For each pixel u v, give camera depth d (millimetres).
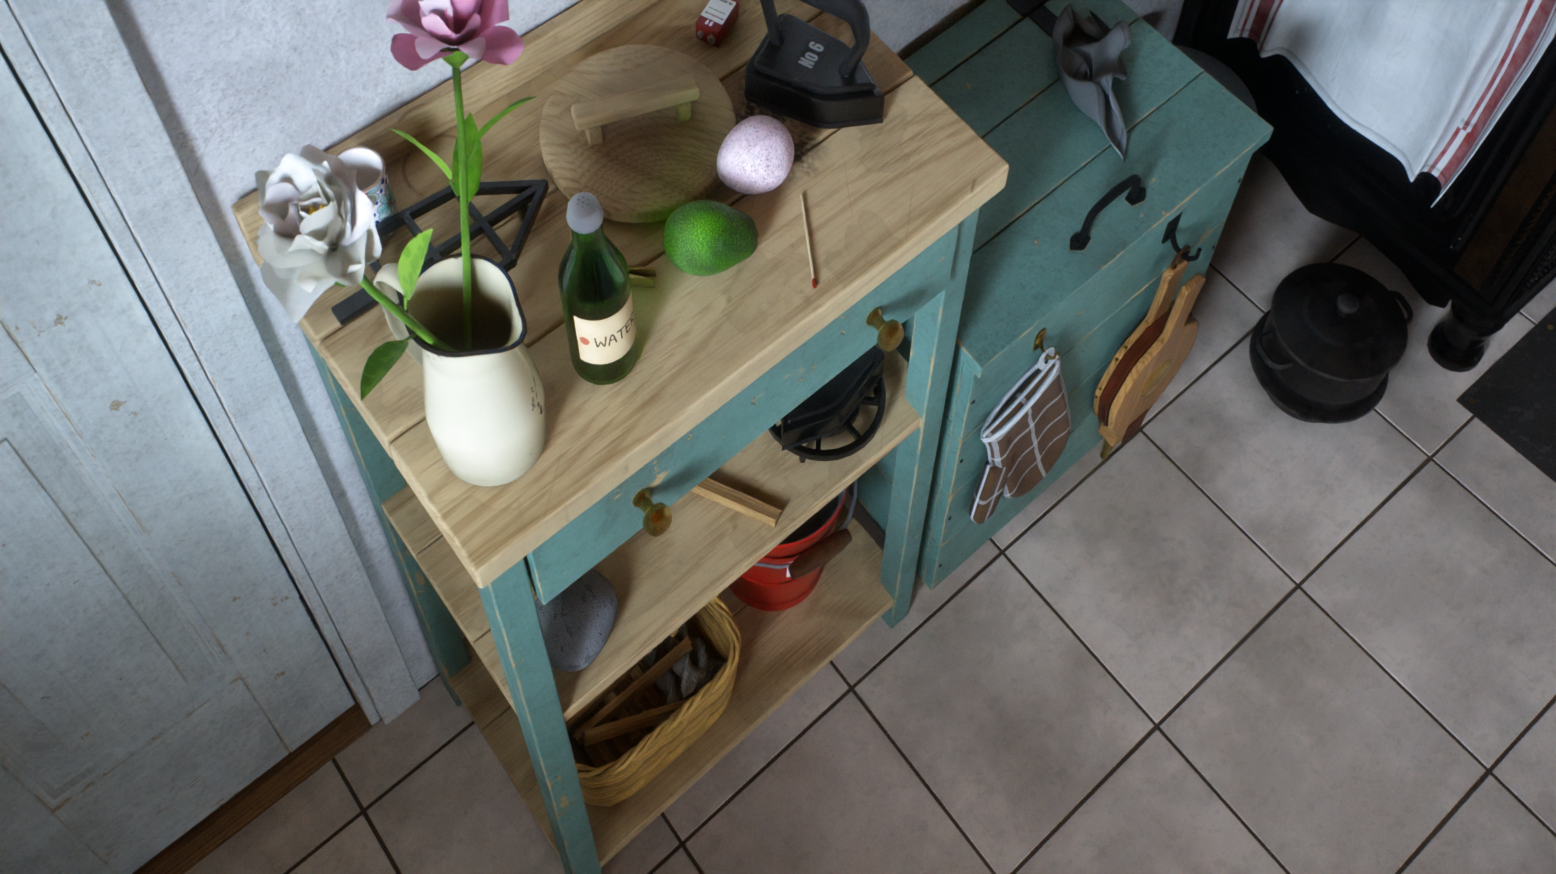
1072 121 1687
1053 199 1626
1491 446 2097
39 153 1093
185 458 1380
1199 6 2208
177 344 1241
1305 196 2216
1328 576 1986
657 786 1736
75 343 1216
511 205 1203
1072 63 1704
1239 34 2015
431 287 1015
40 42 992
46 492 1298
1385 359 1973
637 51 1301
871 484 1905
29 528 1310
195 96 1110
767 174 1208
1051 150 1664
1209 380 2149
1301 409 2032
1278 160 2225
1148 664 1913
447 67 1259
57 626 1409
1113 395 1810
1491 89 1778
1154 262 1721
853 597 1869
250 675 1663
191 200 1146
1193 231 1750
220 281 1214
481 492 1091
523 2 1275
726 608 1726
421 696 1873
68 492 1322
